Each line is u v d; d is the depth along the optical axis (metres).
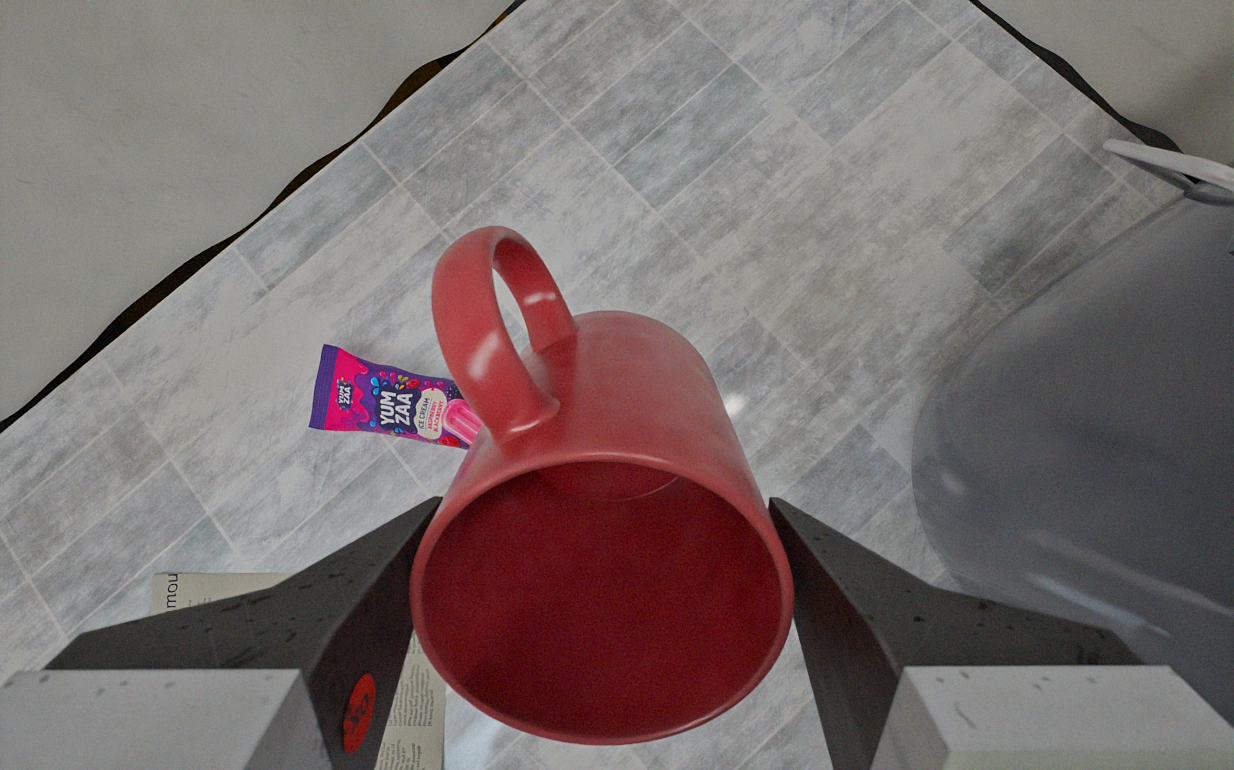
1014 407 0.213
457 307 0.107
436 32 0.408
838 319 0.378
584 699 0.136
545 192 0.407
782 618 0.113
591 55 0.423
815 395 0.370
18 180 0.302
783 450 0.366
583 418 0.110
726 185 0.398
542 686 0.136
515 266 0.162
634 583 0.172
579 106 0.416
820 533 0.115
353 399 0.360
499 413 0.109
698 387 0.146
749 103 0.408
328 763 0.080
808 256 0.386
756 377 0.375
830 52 0.410
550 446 0.101
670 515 0.194
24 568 0.386
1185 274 0.148
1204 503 0.126
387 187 0.416
